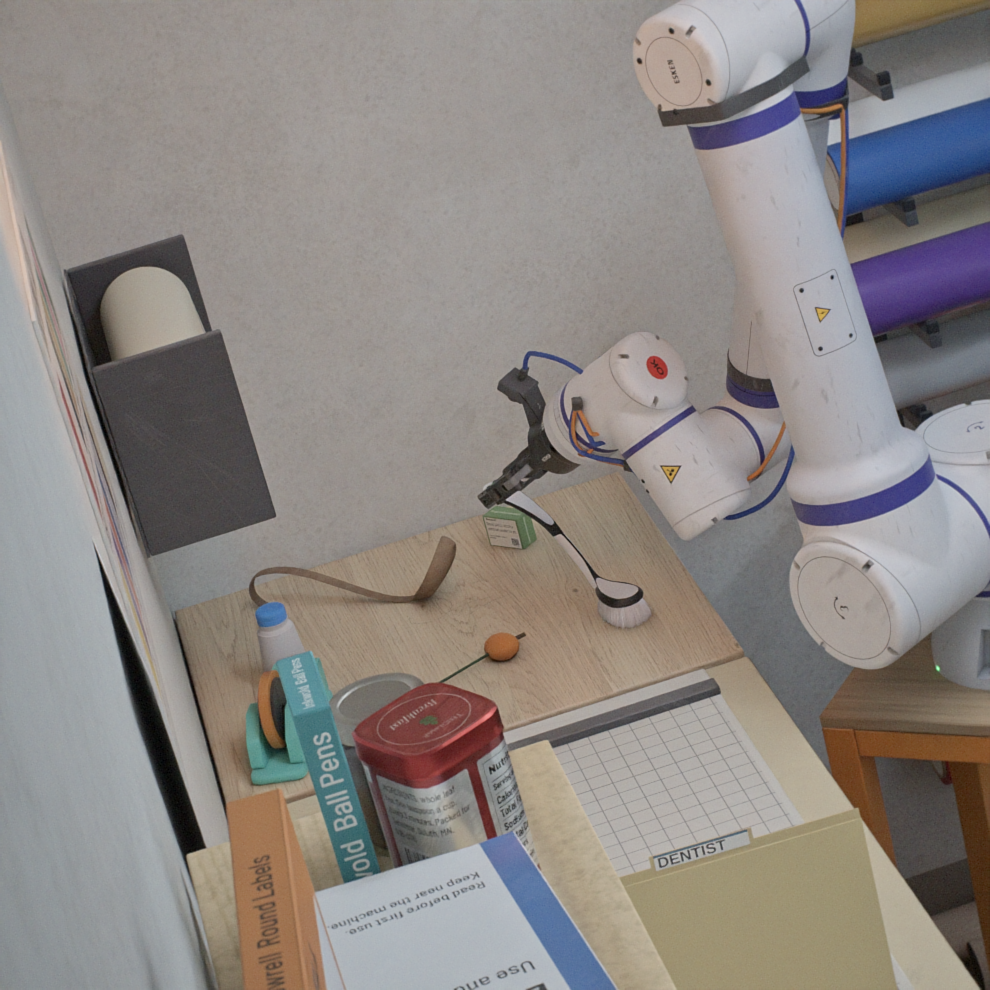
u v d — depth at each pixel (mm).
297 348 3805
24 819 864
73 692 1290
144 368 3228
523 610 3639
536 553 3779
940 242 3667
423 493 3920
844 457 3020
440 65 3705
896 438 3038
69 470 2014
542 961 1462
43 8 3568
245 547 3894
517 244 3817
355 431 3866
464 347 3855
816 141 3088
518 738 3306
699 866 2562
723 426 3294
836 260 2971
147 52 3617
